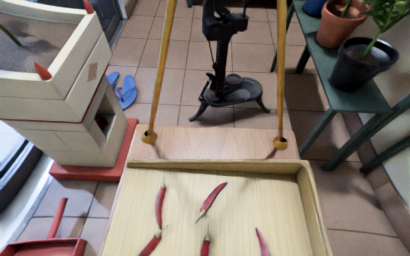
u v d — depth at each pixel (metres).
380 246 0.845
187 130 0.513
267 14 1.801
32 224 0.856
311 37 0.886
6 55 0.568
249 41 1.580
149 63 1.414
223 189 0.429
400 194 0.861
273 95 1.278
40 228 0.848
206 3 0.701
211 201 0.407
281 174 0.450
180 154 0.476
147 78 1.334
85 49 0.609
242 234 0.384
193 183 0.434
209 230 0.386
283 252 0.370
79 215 0.873
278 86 0.354
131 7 1.741
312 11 0.972
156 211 0.396
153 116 0.429
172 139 0.498
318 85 1.334
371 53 0.678
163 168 0.451
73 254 0.748
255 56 1.483
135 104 1.212
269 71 1.398
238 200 0.417
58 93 0.514
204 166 0.437
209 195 0.417
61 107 0.553
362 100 0.693
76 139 0.744
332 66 0.785
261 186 0.434
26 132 0.719
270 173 0.451
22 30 0.630
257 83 1.125
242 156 0.477
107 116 0.908
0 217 0.871
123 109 1.181
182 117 1.168
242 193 0.425
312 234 0.372
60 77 0.514
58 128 0.694
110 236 0.377
